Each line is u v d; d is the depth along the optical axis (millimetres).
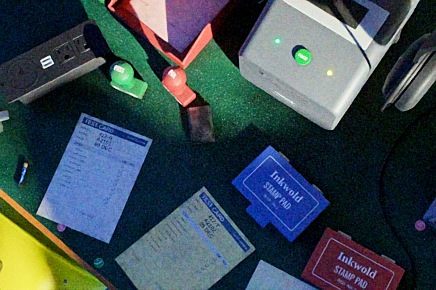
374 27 733
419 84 592
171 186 841
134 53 884
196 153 848
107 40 890
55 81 856
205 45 879
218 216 828
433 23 865
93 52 844
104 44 845
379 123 841
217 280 810
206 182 839
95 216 839
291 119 849
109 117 866
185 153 849
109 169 851
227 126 853
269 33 758
